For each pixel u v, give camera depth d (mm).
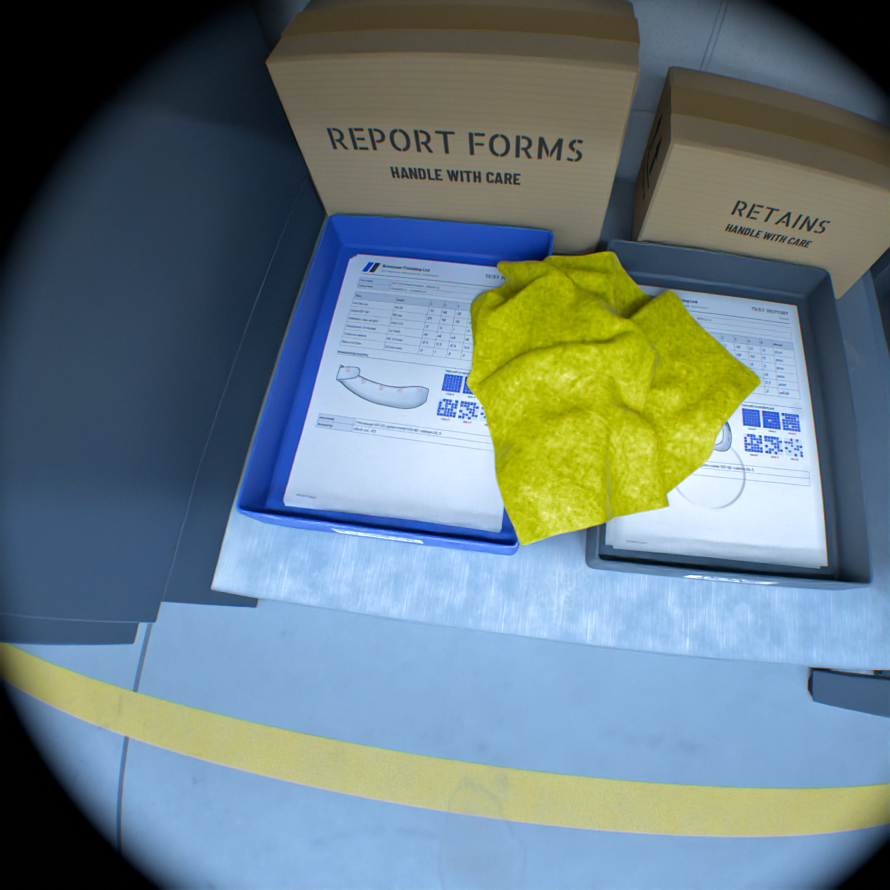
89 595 324
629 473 431
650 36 463
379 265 525
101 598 337
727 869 493
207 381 447
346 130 405
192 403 429
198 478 451
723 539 431
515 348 465
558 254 539
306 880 492
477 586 426
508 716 553
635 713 553
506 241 508
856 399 482
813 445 459
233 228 447
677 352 488
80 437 306
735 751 536
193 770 529
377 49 337
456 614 418
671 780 528
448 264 524
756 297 516
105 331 315
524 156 416
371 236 523
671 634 412
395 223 501
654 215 465
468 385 476
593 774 532
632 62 330
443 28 345
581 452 409
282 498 448
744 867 492
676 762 534
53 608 290
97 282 299
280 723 550
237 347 489
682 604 420
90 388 309
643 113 557
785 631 411
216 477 481
